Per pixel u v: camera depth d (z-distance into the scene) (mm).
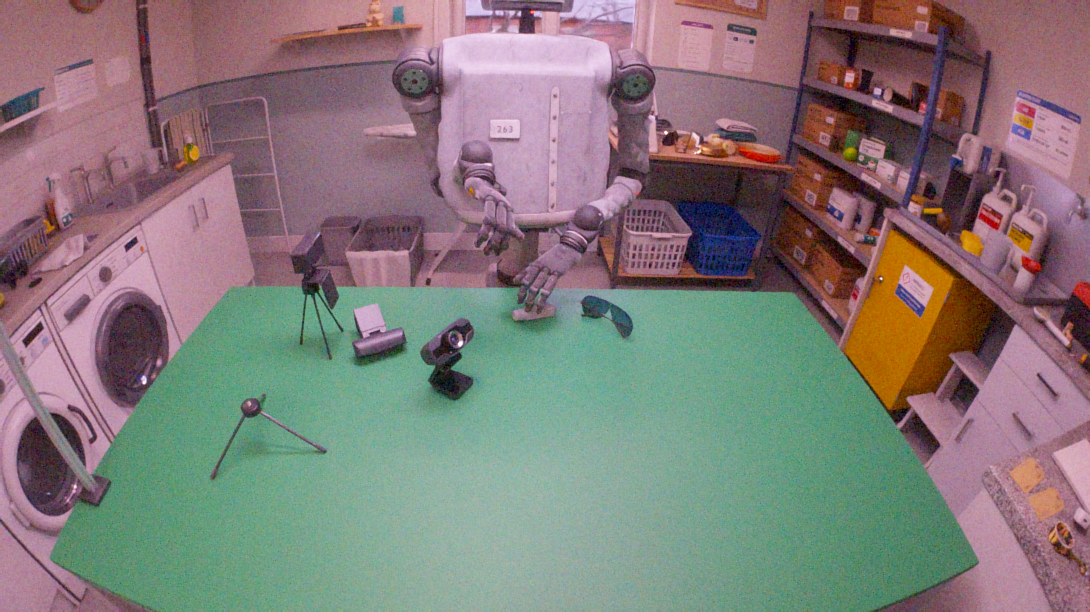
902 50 2071
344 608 509
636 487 713
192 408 774
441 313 1105
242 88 2498
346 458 728
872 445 769
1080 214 1027
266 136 2593
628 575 582
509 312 1121
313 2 2280
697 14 2462
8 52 840
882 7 1786
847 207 2416
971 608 532
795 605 521
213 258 2076
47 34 1053
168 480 624
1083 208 1010
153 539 523
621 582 573
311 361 930
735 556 600
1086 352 869
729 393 904
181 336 1803
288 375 887
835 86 2295
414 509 659
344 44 2445
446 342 819
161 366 1595
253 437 739
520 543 623
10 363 390
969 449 1268
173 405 772
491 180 916
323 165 2837
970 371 1496
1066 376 853
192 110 2324
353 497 665
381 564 574
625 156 1228
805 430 813
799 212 2957
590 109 1020
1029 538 446
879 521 622
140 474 618
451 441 780
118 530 513
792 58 2597
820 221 2592
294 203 2954
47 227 1254
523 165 1049
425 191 2990
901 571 534
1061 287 1198
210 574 505
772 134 2878
